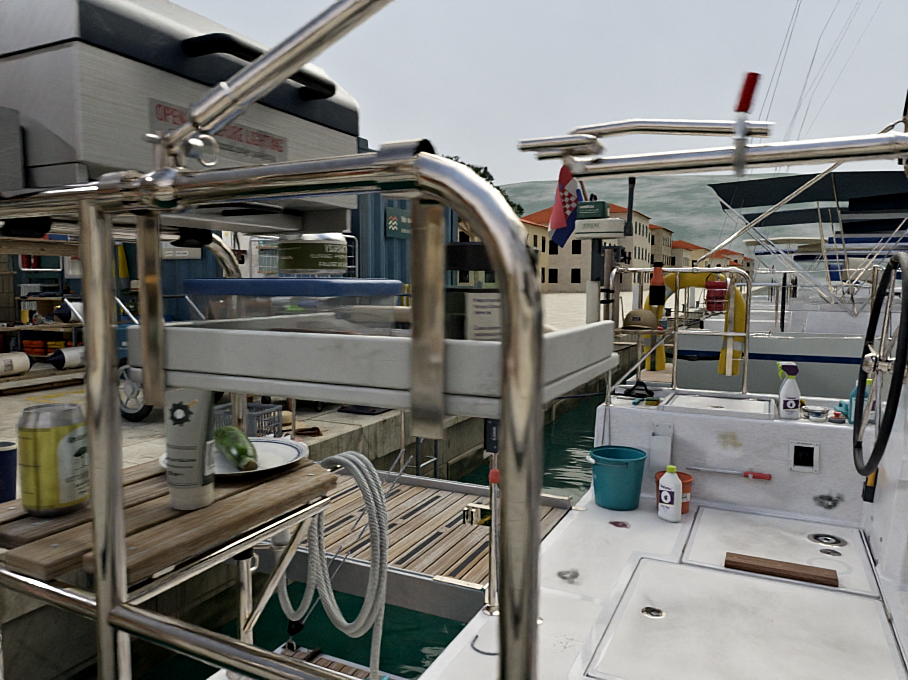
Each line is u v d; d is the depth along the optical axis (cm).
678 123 30.7
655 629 206.9
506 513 37.7
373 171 40.0
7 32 59.6
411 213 43.0
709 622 211.2
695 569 250.2
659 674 183.1
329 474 88.0
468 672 183.7
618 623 210.6
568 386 52.2
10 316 986.2
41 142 59.2
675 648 196.2
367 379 46.0
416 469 564.0
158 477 86.4
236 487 82.3
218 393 561.3
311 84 76.1
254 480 85.2
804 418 322.2
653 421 340.3
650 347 390.5
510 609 38.0
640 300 385.4
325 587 112.8
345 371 46.8
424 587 233.0
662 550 267.8
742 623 210.7
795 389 318.9
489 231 36.8
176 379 54.2
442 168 38.0
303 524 85.5
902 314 219.9
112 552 55.5
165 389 54.6
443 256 42.4
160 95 63.9
